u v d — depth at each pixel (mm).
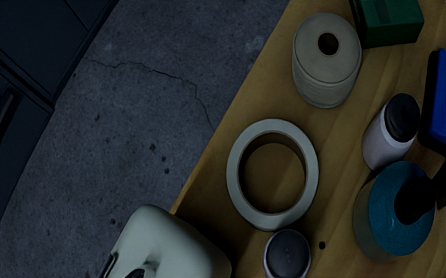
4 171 1395
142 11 1586
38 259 1399
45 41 1335
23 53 1256
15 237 1442
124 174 1419
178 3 1562
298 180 446
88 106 1520
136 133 1450
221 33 1490
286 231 331
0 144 1317
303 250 322
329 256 418
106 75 1540
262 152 462
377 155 392
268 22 1466
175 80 1475
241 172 450
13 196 1491
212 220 453
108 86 1525
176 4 1562
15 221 1460
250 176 458
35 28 1256
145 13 1580
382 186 340
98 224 1389
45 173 1485
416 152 425
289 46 489
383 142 365
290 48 488
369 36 441
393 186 332
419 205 274
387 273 398
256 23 1474
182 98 1451
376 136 377
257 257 433
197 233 374
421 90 442
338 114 456
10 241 1443
